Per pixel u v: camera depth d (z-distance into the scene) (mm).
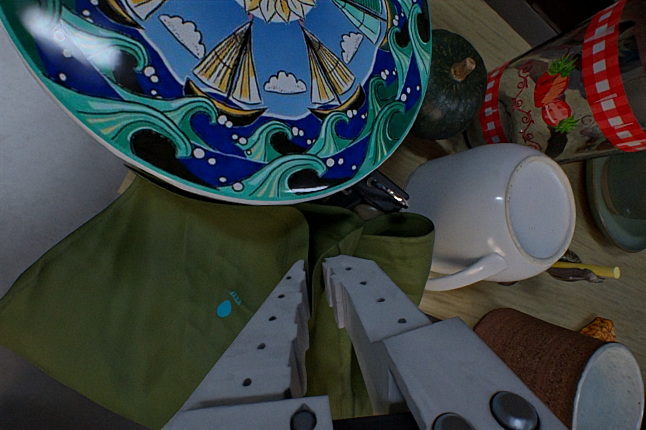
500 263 174
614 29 159
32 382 145
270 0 108
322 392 129
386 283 92
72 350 138
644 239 350
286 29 110
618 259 352
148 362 145
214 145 103
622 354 205
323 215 156
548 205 188
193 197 141
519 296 282
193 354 148
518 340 224
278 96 110
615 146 180
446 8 261
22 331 133
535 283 292
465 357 54
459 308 252
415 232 189
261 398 62
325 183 120
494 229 169
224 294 161
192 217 168
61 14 88
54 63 88
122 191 162
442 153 252
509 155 176
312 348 141
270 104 109
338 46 119
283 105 111
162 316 151
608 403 221
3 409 141
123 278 151
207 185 103
